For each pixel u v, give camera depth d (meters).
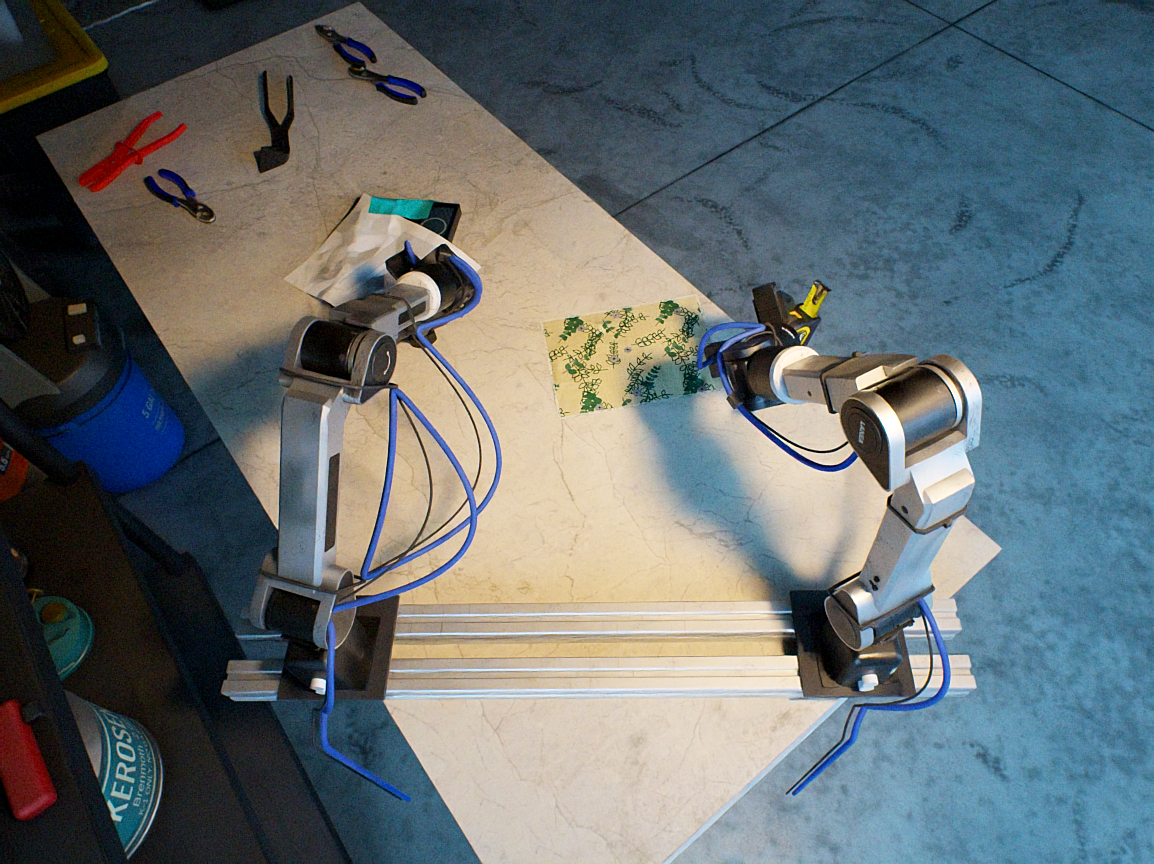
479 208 1.449
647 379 1.223
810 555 1.057
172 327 1.321
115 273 2.419
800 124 2.677
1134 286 2.234
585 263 1.364
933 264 2.309
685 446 1.157
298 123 1.606
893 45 2.900
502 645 1.007
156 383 2.182
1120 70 2.767
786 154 2.597
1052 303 2.212
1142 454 1.943
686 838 0.881
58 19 2.504
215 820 1.119
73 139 1.606
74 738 0.805
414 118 1.601
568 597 1.038
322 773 1.618
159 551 1.682
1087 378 2.071
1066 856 1.488
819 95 2.758
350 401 0.787
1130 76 2.747
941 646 0.804
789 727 0.940
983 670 1.678
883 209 2.440
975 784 1.560
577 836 0.886
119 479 1.942
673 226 2.436
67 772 0.761
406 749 1.637
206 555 1.894
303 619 0.833
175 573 1.763
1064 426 1.995
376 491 1.136
